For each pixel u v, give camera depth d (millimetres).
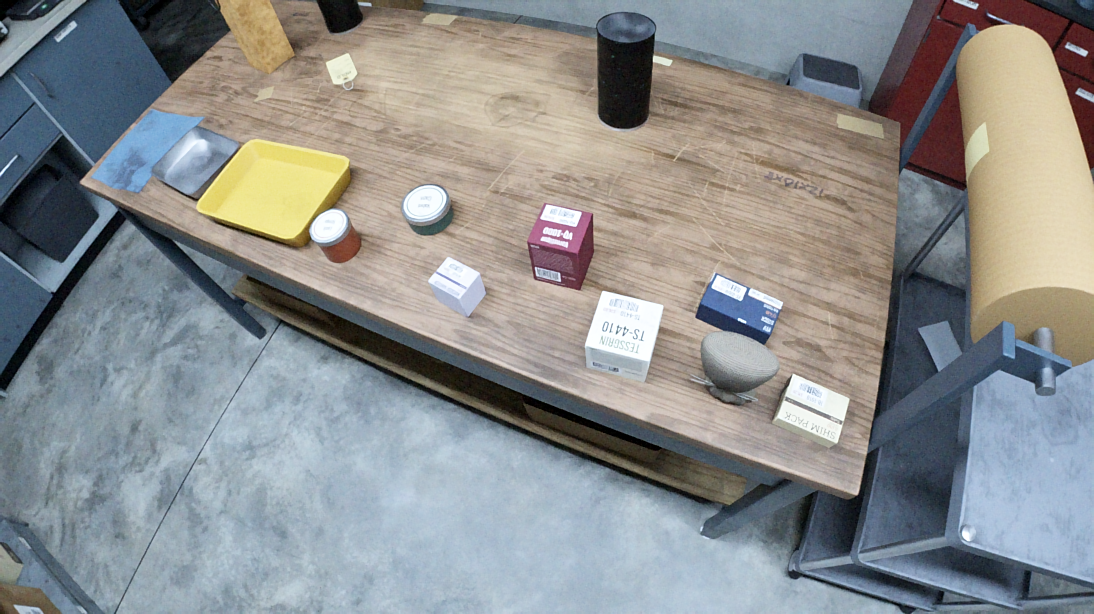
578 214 767
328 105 1087
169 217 960
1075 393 734
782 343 763
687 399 730
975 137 582
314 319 1594
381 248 882
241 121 1091
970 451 687
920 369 1142
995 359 432
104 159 1087
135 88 1961
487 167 959
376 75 1127
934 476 1018
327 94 1108
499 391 1456
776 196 898
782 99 1026
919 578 900
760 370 607
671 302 805
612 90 910
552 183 931
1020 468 685
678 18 2423
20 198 1809
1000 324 440
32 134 1574
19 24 1501
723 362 618
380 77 1122
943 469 1023
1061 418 716
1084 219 423
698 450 835
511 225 890
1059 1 1232
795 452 684
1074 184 446
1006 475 683
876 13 1959
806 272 821
